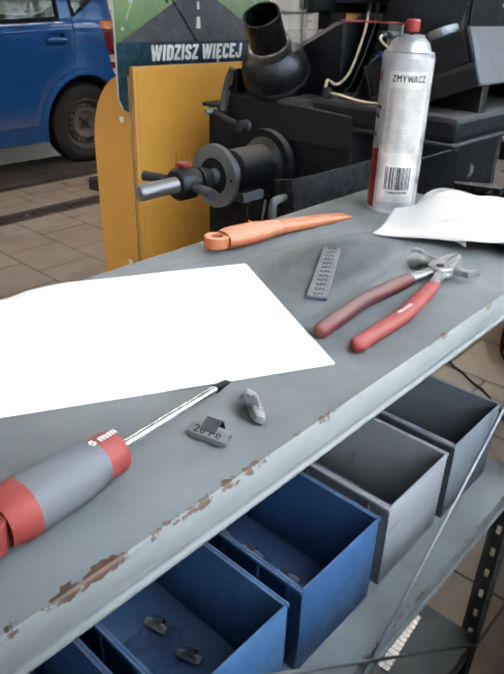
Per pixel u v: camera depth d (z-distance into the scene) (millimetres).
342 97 1592
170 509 351
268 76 1651
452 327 557
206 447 400
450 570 834
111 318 552
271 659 616
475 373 2255
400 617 740
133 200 2158
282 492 804
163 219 2229
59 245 3275
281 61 1641
